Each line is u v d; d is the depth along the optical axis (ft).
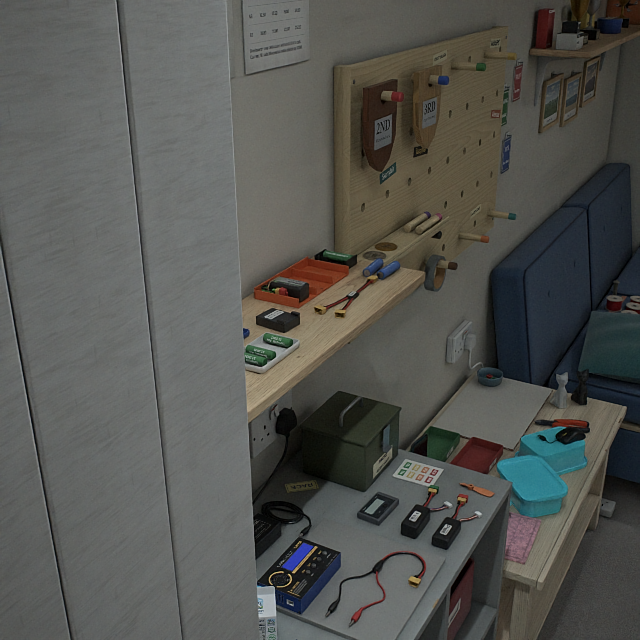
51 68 1.195
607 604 8.046
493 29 7.593
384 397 7.344
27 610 1.370
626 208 13.290
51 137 1.221
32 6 1.145
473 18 7.420
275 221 5.222
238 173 4.777
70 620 1.474
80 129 1.267
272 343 4.453
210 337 1.675
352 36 5.603
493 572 6.015
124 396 1.480
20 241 1.209
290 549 4.899
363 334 6.699
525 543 6.614
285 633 4.489
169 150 1.455
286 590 4.588
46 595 1.403
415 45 6.485
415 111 6.116
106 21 1.269
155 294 1.499
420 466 5.892
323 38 5.287
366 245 6.126
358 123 5.646
